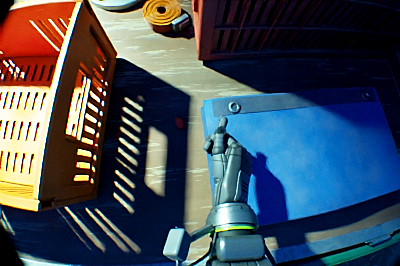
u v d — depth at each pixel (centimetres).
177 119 40.0
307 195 34.2
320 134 37.2
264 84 45.0
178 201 37.5
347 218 39.7
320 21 35.7
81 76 39.7
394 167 38.2
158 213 36.7
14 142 35.2
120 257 34.1
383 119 41.3
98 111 36.8
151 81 42.6
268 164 35.6
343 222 39.5
